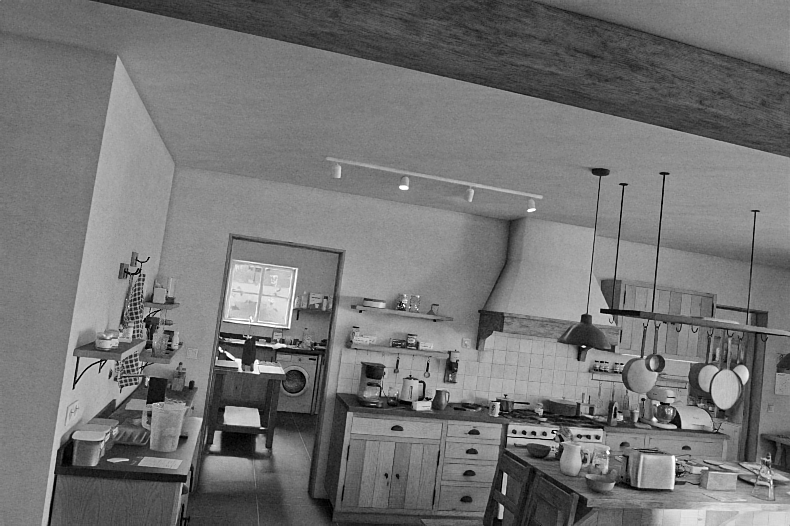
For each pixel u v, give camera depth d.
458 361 5.348
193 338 4.966
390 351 5.123
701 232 5.051
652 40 1.835
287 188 5.218
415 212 5.492
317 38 1.719
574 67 1.761
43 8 2.200
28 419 2.441
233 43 2.330
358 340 5.092
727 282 6.308
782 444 6.105
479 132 3.083
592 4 1.720
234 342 8.504
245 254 9.189
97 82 2.571
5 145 2.470
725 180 3.368
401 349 5.148
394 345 5.290
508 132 3.021
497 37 1.705
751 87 1.921
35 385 2.454
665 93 1.836
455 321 5.535
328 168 4.408
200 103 3.178
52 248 2.496
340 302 5.283
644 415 5.712
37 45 2.518
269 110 3.155
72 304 2.505
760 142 2.096
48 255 2.491
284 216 5.200
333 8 1.591
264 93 2.889
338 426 4.925
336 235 5.303
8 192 2.464
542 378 5.711
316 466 5.157
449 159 3.708
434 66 1.816
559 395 5.747
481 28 1.694
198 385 4.957
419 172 4.168
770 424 6.363
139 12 2.146
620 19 1.782
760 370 6.386
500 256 5.677
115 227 3.080
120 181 3.038
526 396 5.663
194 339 4.967
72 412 2.643
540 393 5.698
